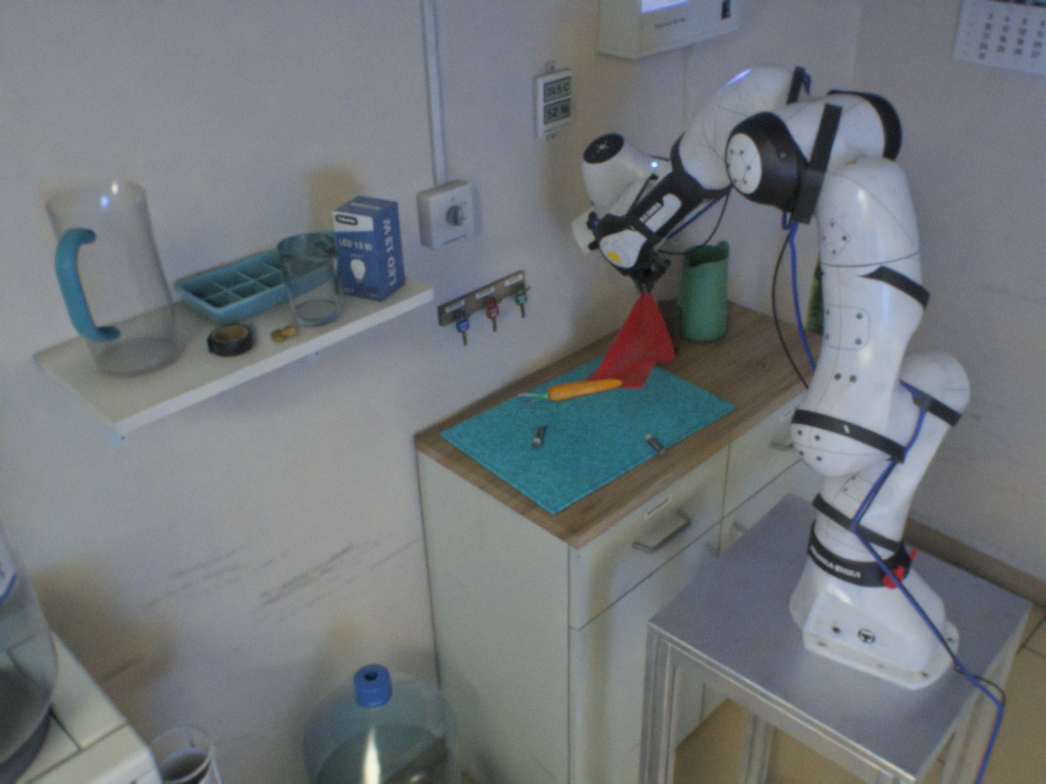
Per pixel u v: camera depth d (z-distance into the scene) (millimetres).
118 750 1073
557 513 1566
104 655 1467
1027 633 2508
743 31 2021
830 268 1147
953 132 2272
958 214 2340
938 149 2313
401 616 1934
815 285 2299
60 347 1234
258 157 1344
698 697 2108
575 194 1838
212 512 1512
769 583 1455
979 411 2502
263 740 1783
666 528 1722
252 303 1281
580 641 1653
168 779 1261
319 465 1633
